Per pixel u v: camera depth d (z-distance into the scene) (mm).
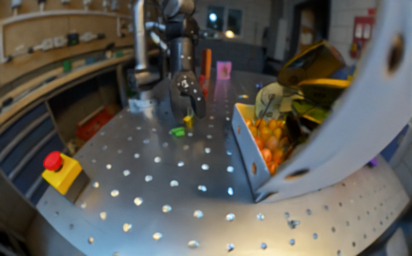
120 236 134
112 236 130
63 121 850
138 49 384
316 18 1652
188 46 292
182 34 274
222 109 495
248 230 161
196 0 2928
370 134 56
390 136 70
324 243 111
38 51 410
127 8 1283
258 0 2726
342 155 76
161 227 160
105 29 1080
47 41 443
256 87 793
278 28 2176
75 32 709
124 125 377
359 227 101
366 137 59
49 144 481
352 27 617
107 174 225
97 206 164
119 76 1167
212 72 1072
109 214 159
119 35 1340
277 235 147
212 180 243
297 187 136
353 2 431
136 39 366
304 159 75
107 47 1074
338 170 115
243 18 3153
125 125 379
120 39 1404
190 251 134
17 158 234
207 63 801
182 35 276
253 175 223
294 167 84
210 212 189
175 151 302
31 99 316
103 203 172
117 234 135
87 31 846
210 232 160
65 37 624
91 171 221
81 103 1066
